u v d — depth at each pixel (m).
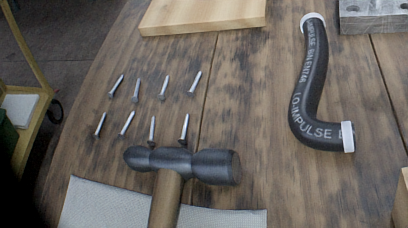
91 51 1.537
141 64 0.340
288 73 0.341
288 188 0.233
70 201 0.176
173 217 0.183
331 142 0.249
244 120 0.288
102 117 0.263
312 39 0.345
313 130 0.253
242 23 0.398
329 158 0.258
